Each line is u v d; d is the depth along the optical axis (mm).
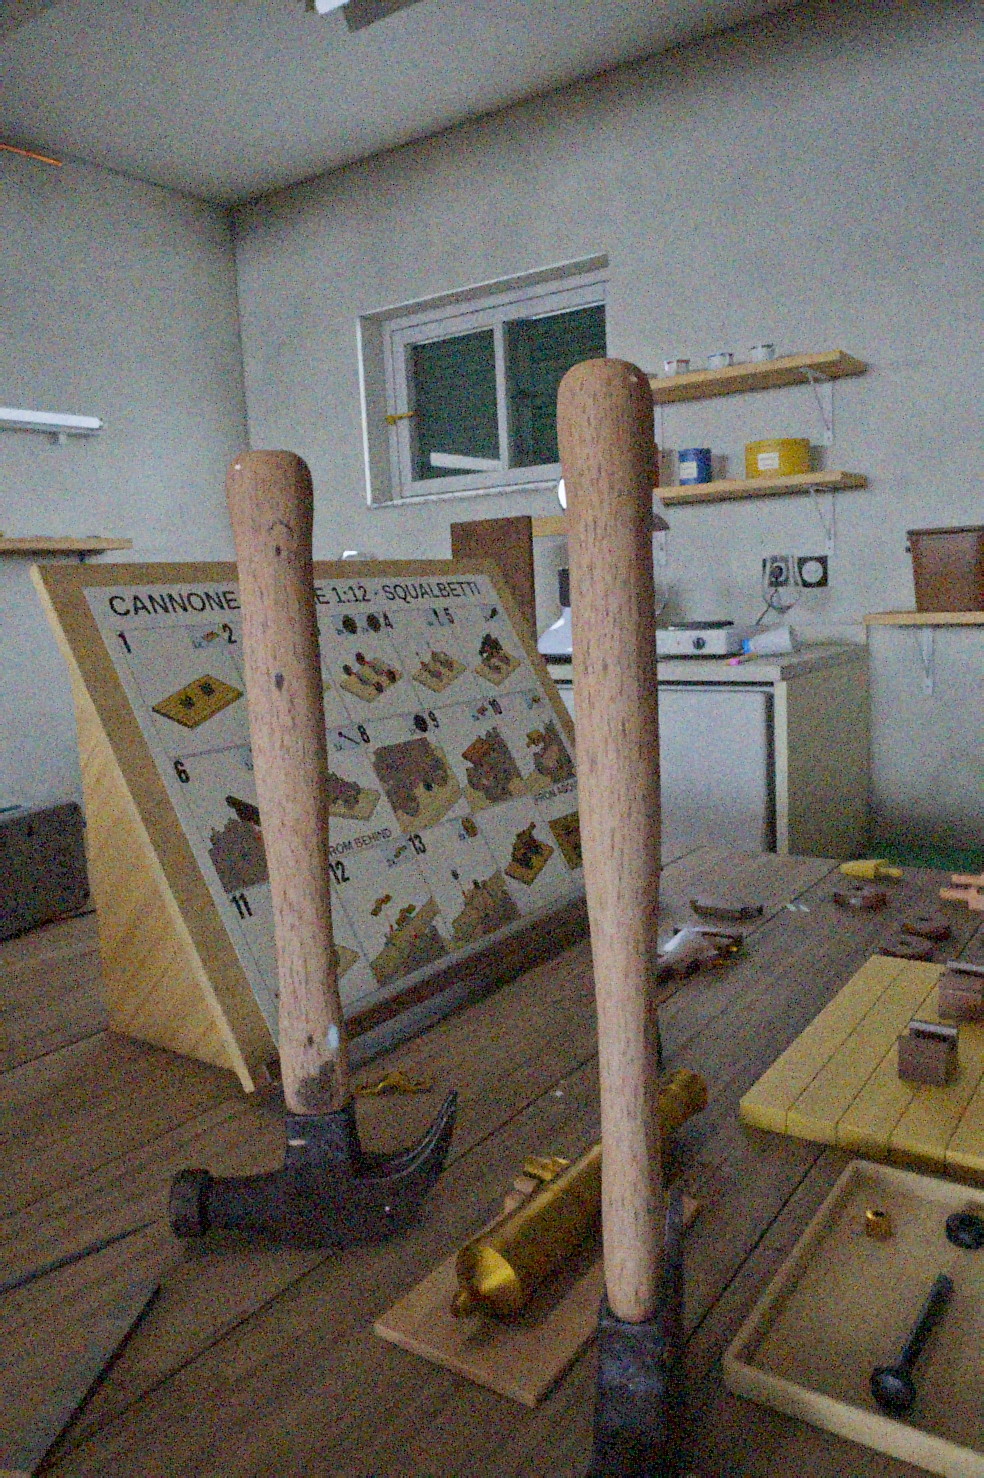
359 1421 349
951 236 2309
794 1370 357
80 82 2607
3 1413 358
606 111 2725
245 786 658
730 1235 441
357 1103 575
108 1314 402
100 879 671
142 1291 416
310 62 2582
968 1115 504
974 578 2228
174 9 2307
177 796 618
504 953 739
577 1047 632
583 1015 679
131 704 623
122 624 644
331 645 776
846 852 2461
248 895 623
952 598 2261
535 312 3068
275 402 3541
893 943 748
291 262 3414
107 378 3175
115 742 604
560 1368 364
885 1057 571
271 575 408
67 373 3064
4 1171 519
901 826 2559
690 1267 422
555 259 2872
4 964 831
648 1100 301
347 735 745
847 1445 328
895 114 2335
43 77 2568
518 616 984
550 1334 380
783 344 2555
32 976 801
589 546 275
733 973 738
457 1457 332
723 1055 611
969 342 2320
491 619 947
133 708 623
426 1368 373
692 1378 361
